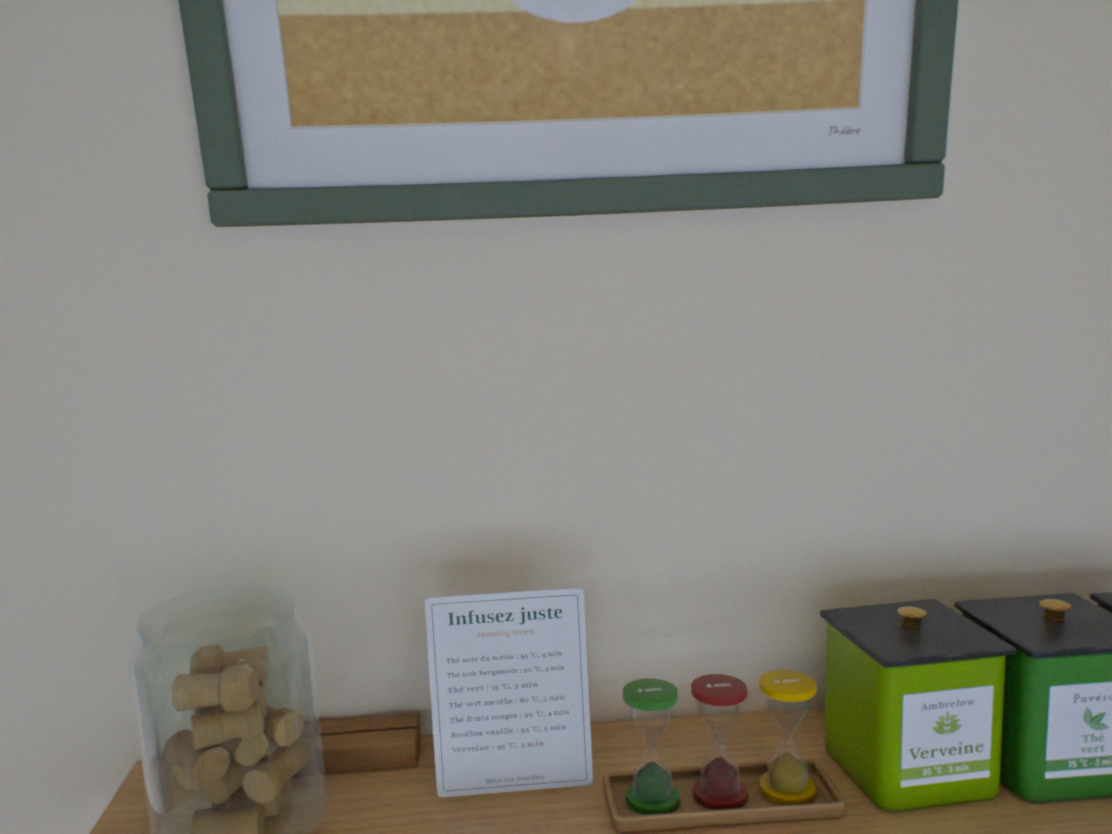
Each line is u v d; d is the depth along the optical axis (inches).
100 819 26.17
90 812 29.39
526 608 25.18
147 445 26.95
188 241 25.77
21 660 28.13
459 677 25.31
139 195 25.42
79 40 24.50
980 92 26.46
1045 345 28.27
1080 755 24.98
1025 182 27.12
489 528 28.29
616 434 27.91
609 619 29.26
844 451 28.57
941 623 25.90
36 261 25.61
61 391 26.44
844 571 29.48
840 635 26.04
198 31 23.89
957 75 26.31
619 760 27.72
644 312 27.14
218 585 28.06
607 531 28.59
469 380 27.21
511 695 25.49
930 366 28.16
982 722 24.70
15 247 25.50
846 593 29.66
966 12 25.96
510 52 24.85
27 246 25.51
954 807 25.17
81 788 29.19
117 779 29.22
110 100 24.85
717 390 27.84
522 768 25.80
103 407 26.62
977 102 26.52
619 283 26.89
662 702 24.06
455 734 25.53
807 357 27.81
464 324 26.83
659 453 28.15
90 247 25.63
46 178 25.17
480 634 25.19
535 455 27.87
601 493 28.30
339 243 26.07
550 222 26.36
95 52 24.58
